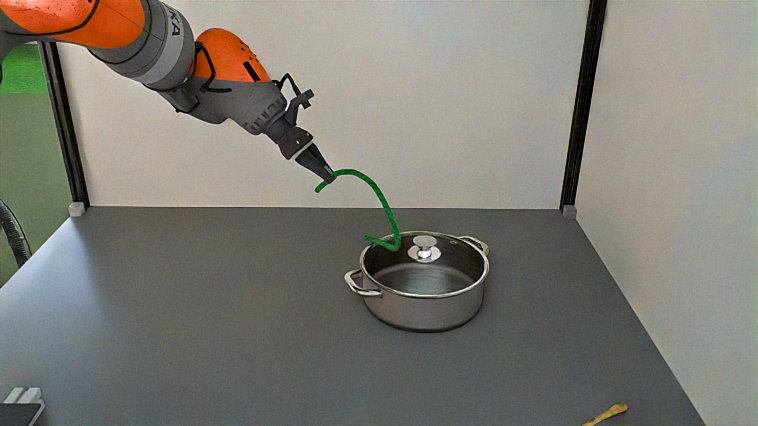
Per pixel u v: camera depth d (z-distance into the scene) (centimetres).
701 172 101.8
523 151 162.3
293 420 99.9
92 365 111.1
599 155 147.7
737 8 92.0
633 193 128.3
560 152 162.5
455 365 112.1
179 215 163.8
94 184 165.4
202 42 115.8
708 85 99.8
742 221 90.5
